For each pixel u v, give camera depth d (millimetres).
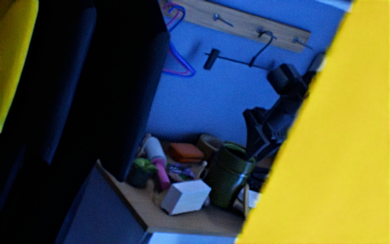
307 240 194
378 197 148
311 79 2149
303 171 197
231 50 2564
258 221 208
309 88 2151
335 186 187
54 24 1647
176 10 2360
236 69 2617
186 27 2429
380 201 148
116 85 1742
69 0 1630
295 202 200
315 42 2729
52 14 1661
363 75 182
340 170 187
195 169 2535
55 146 1661
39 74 1643
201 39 2481
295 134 197
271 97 2763
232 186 2350
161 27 1703
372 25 180
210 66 2476
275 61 2684
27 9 1520
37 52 1673
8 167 1718
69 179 1833
